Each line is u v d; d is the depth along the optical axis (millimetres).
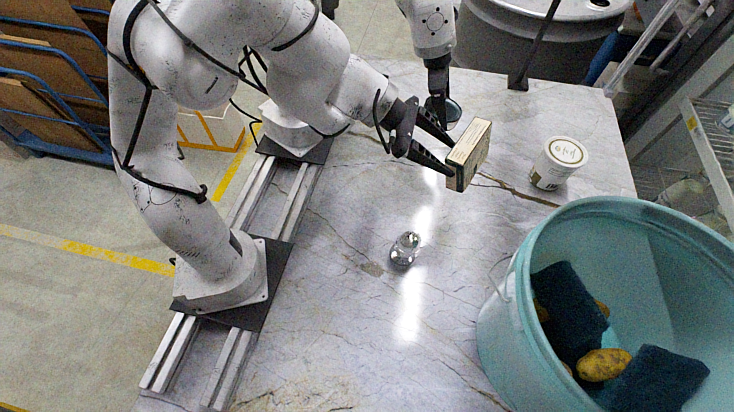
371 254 720
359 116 515
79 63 1658
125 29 311
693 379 450
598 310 559
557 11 1193
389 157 870
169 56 291
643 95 1068
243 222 718
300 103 417
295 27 340
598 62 1862
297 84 402
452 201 796
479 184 824
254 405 566
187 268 574
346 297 668
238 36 312
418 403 569
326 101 490
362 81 482
